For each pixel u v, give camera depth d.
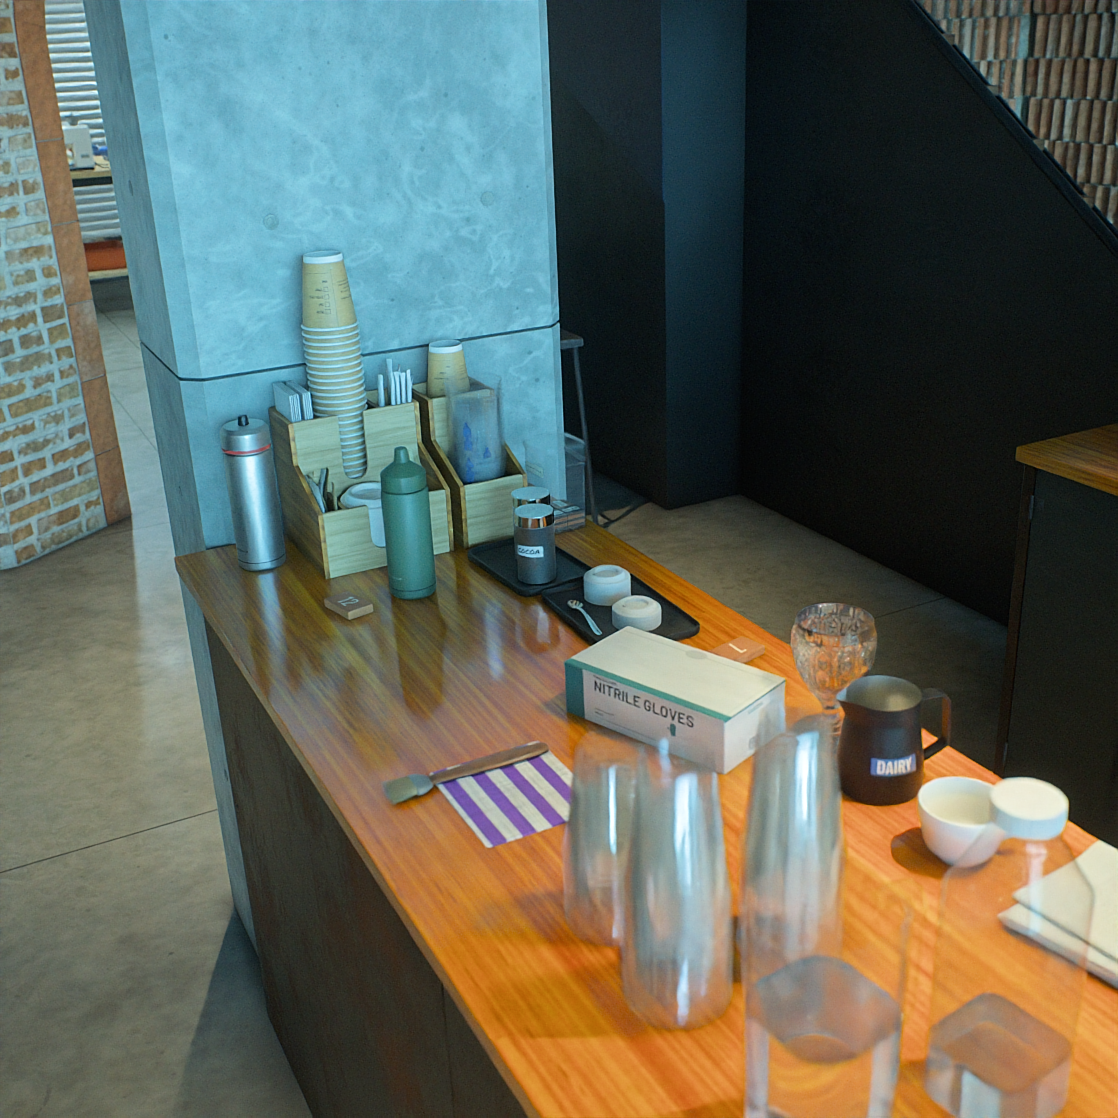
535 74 2.136
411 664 1.726
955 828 1.239
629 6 4.401
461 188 2.142
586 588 1.873
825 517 4.589
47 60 4.449
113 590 4.426
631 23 4.412
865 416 4.277
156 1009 2.518
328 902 1.729
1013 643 2.799
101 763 3.377
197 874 2.916
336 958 1.761
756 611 4.065
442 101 2.079
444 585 1.963
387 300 2.146
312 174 2.022
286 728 1.583
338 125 2.016
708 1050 1.065
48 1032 2.472
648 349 4.788
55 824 3.124
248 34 1.913
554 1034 1.089
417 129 2.076
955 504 3.984
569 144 4.993
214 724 2.506
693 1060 1.055
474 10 2.055
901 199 3.913
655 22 4.282
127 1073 2.366
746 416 4.897
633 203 4.664
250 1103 2.288
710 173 4.524
